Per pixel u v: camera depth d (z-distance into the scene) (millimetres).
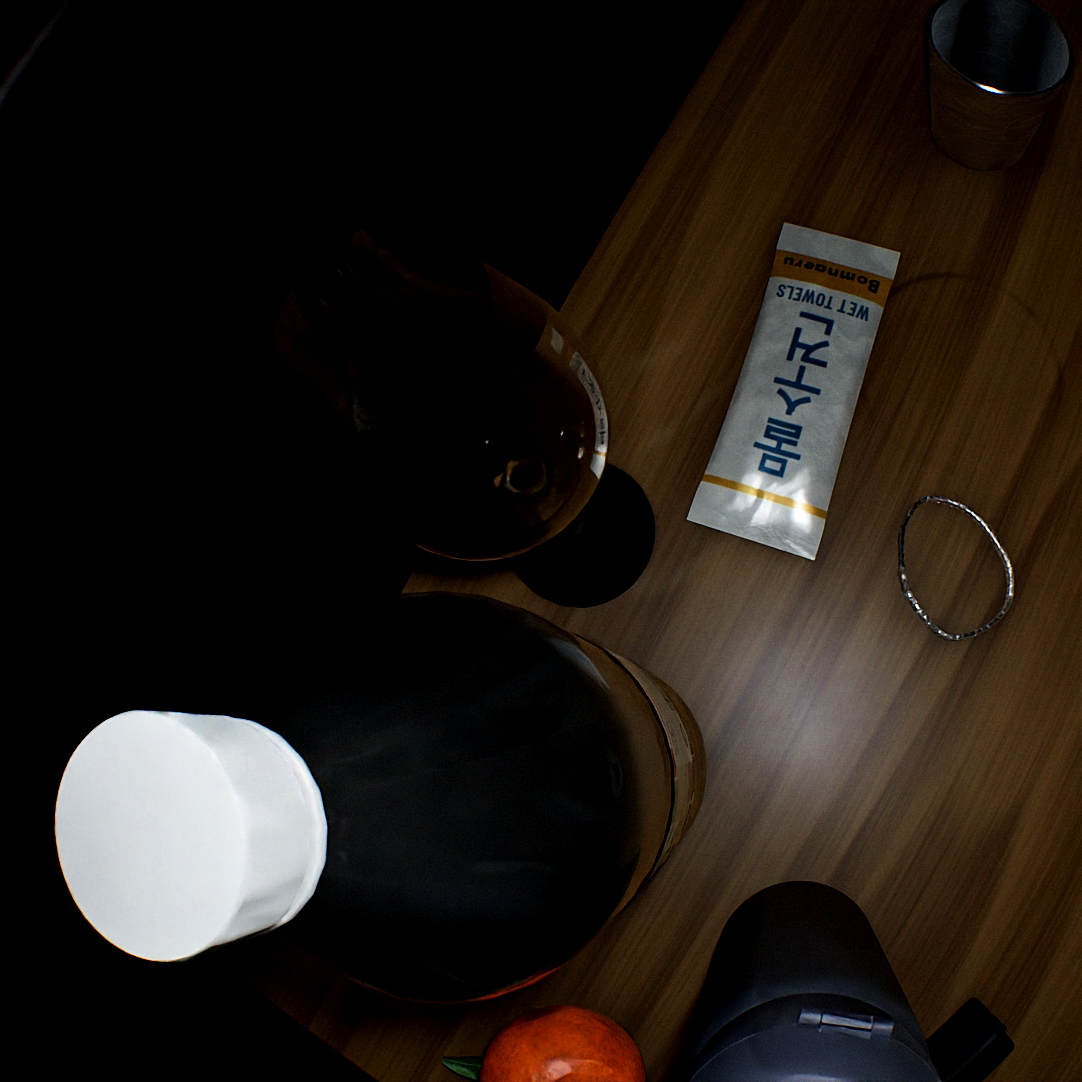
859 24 435
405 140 820
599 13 804
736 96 444
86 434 599
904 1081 156
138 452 656
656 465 413
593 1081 297
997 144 371
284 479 776
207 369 686
